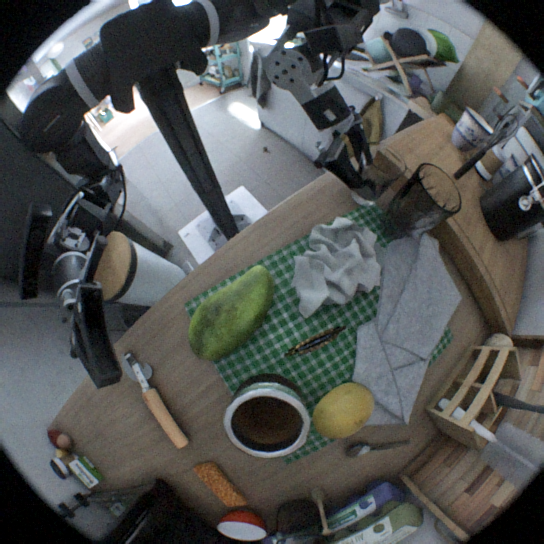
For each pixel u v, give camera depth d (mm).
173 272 983
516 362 129
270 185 1372
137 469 183
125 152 1525
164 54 108
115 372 113
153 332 257
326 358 252
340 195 314
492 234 253
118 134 1642
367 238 281
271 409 227
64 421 182
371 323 250
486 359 185
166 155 1472
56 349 429
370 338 241
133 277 633
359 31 89
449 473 120
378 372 227
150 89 158
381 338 249
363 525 96
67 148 125
